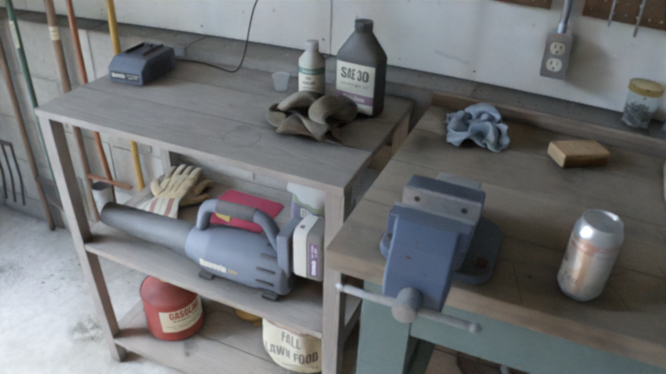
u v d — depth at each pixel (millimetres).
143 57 1319
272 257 1211
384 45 1377
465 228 638
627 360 754
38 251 2135
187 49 1513
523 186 984
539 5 1155
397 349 935
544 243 841
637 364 750
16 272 2021
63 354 1703
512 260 803
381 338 936
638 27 1113
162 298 1559
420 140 1121
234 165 1031
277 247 1179
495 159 1067
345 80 1178
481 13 1238
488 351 853
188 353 1597
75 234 1404
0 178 2287
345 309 1260
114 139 1830
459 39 1292
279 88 1328
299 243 1147
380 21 1348
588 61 1194
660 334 680
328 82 1385
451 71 1342
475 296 743
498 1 1208
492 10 1225
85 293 1949
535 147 1119
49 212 2196
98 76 1706
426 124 1187
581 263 693
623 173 1044
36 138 2019
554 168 1047
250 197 1633
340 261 811
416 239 647
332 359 1226
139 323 1686
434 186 714
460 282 759
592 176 1028
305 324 1215
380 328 924
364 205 912
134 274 2053
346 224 865
